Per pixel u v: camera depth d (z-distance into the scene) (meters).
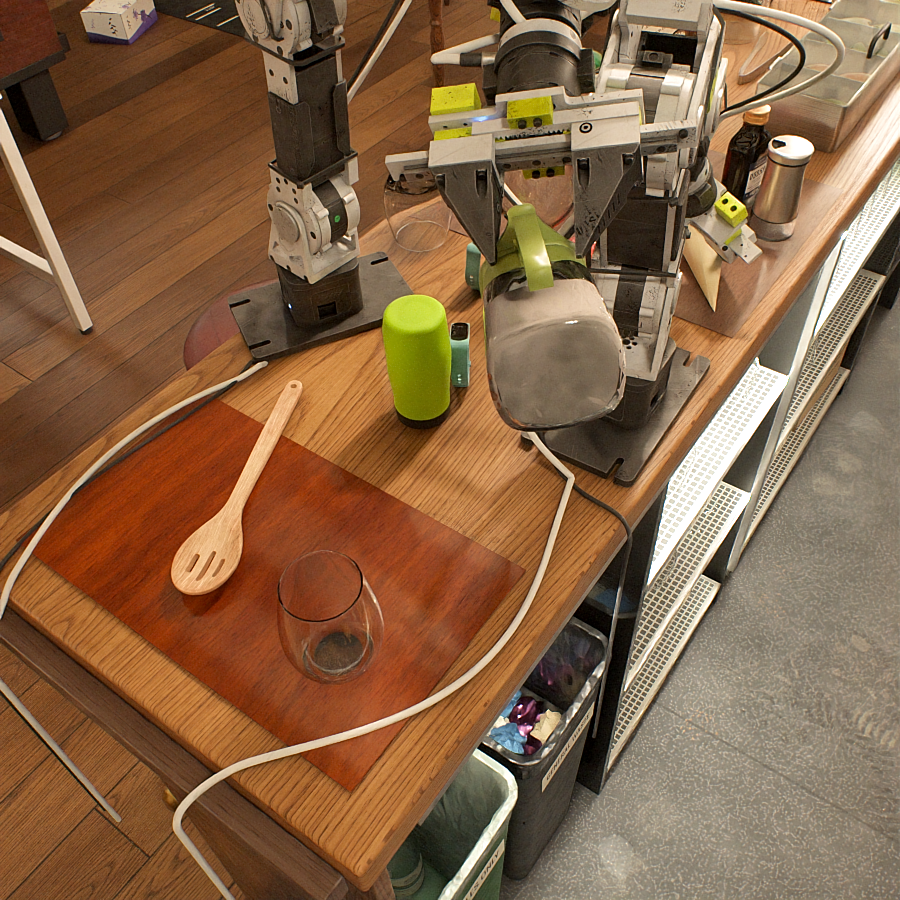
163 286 2.910
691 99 0.645
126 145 3.548
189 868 1.681
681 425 0.945
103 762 1.828
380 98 3.733
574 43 0.592
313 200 0.939
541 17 0.598
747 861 1.654
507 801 1.151
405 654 0.770
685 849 1.673
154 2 4.531
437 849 1.561
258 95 3.794
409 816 0.691
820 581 2.061
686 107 0.620
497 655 0.770
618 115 0.557
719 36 0.650
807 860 1.650
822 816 1.703
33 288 2.930
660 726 1.839
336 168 0.935
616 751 1.707
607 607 1.291
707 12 0.625
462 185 0.577
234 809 0.721
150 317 2.804
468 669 0.762
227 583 0.826
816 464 2.299
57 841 1.722
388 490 0.899
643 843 1.683
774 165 1.090
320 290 1.026
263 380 1.015
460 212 0.578
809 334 1.431
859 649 1.940
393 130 3.546
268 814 0.716
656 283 0.825
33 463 2.400
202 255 3.019
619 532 0.873
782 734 1.817
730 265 1.127
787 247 1.148
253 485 0.895
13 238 3.134
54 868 1.688
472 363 1.022
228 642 0.784
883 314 2.689
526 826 1.406
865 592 2.036
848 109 1.259
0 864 1.696
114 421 2.497
